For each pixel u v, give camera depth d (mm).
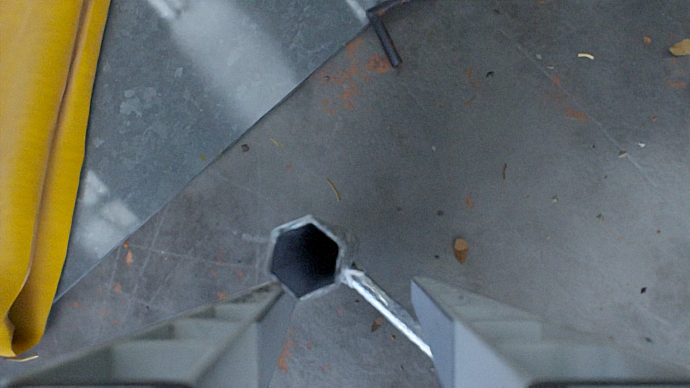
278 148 181
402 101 175
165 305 180
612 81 162
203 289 178
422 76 175
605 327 152
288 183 178
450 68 173
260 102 182
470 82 171
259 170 181
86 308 186
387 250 168
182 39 193
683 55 159
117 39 198
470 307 91
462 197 166
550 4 170
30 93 179
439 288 119
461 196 166
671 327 149
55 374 55
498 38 171
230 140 183
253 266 176
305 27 183
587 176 159
